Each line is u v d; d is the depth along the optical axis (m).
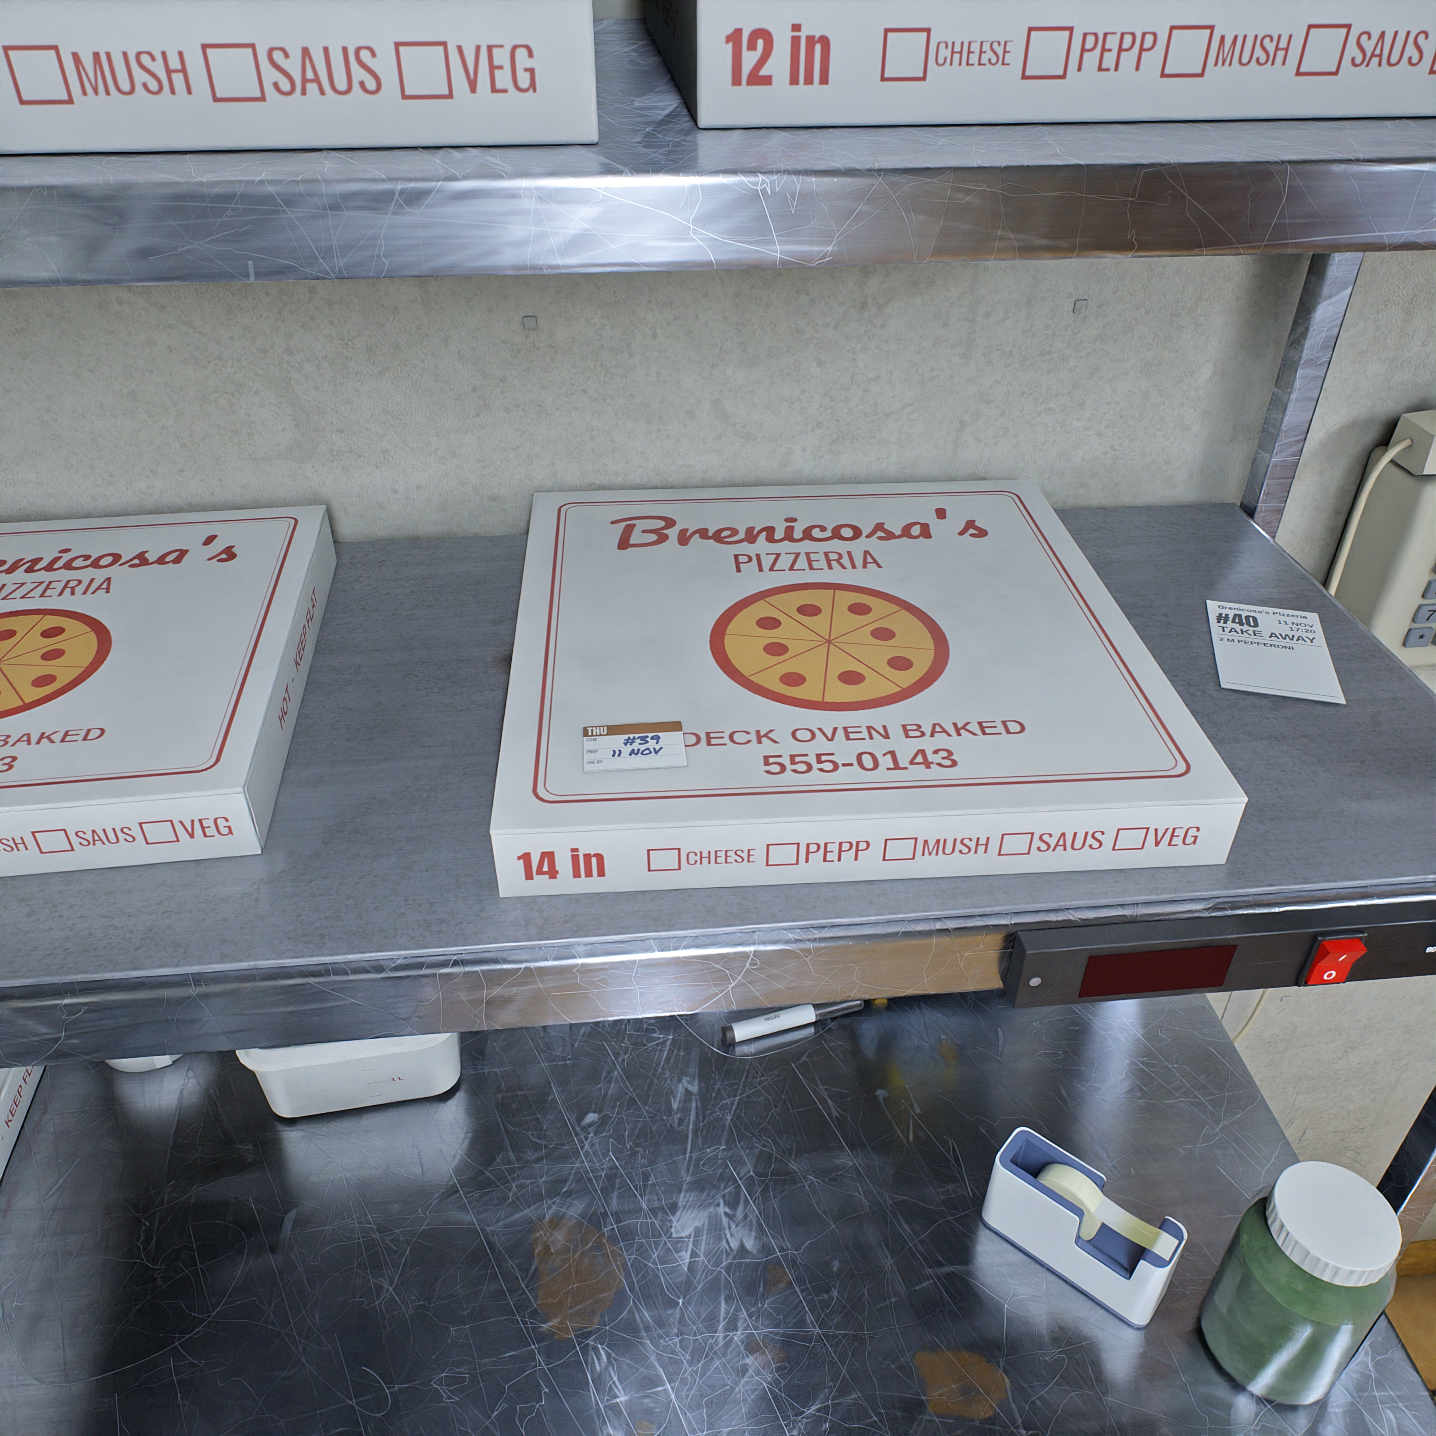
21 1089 1.006
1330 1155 1.599
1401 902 0.590
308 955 0.551
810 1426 0.811
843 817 0.566
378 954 0.552
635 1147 0.988
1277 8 0.408
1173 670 0.748
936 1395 0.828
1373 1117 1.555
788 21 0.395
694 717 0.630
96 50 0.359
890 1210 0.942
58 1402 0.823
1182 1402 0.825
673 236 0.368
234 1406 0.821
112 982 0.542
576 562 0.769
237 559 0.771
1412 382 0.938
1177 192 0.376
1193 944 0.571
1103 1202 0.868
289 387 0.849
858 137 0.402
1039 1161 0.910
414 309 0.826
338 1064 0.969
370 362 0.844
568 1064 1.056
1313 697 0.721
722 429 0.901
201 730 0.620
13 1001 0.534
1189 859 0.598
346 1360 0.847
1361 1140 1.585
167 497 0.888
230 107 0.372
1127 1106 1.021
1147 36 0.409
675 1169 0.971
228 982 0.543
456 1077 1.030
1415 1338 1.746
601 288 0.831
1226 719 0.705
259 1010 0.551
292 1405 0.822
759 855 0.577
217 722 0.625
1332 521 1.006
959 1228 0.930
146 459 0.869
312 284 0.809
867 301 0.855
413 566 0.857
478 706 0.714
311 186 0.349
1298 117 0.430
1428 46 0.420
